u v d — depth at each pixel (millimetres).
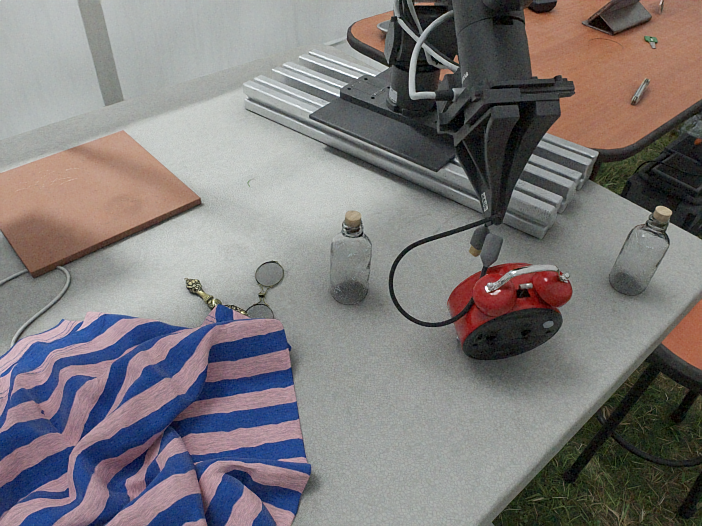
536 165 715
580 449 1293
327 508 430
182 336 487
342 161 769
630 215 710
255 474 416
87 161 729
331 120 754
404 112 747
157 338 490
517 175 482
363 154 763
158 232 649
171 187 696
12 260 607
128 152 747
